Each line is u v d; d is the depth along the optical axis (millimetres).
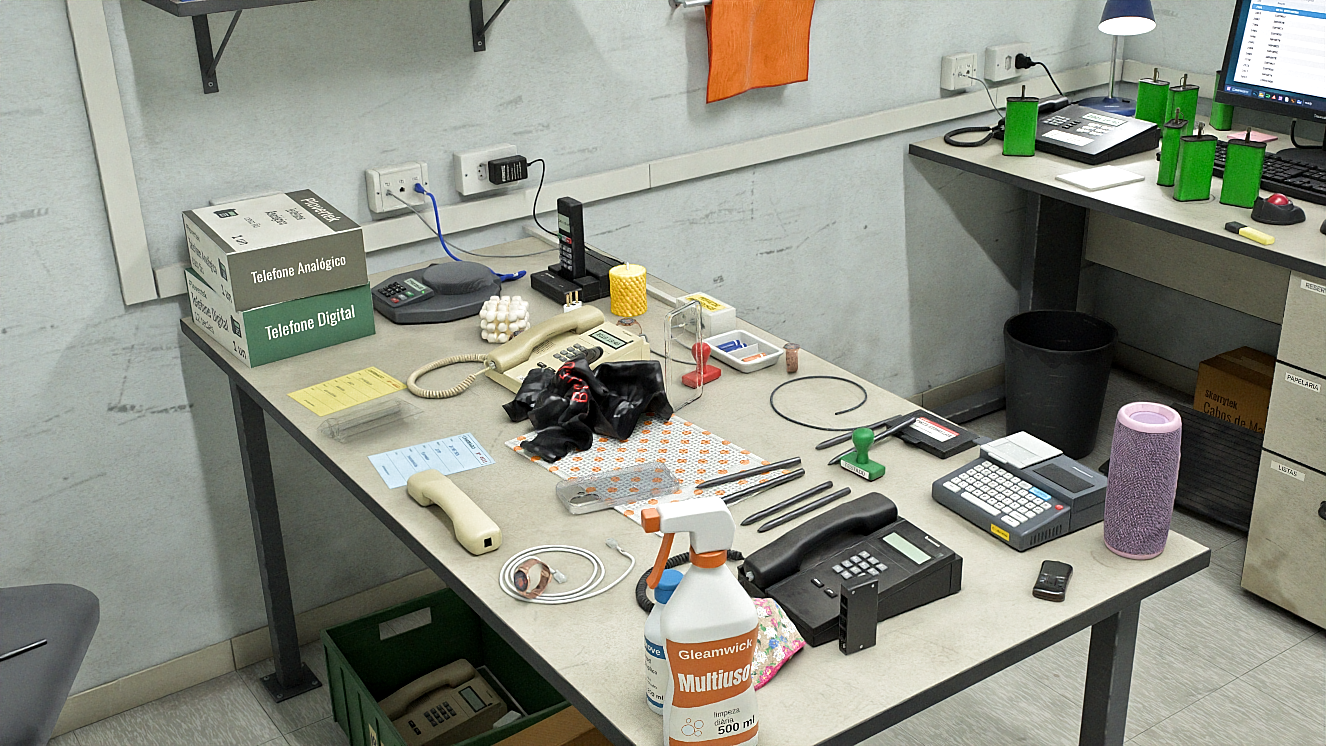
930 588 1623
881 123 3290
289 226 2309
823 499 1836
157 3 2126
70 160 2329
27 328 2376
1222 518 3134
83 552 2556
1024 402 3453
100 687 2651
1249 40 3176
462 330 2397
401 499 1881
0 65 2227
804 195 3254
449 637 2715
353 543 2870
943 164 3478
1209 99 3545
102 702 2663
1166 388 3847
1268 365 3485
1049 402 3413
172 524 2635
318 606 2871
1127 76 3701
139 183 2403
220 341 2363
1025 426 3479
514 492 1890
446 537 1791
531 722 2331
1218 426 3380
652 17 2870
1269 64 3148
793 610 1579
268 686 2745
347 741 2599
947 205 3532
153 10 2327
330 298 2320
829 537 1658
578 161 2880
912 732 2582
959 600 1638
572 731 2194
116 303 2446
